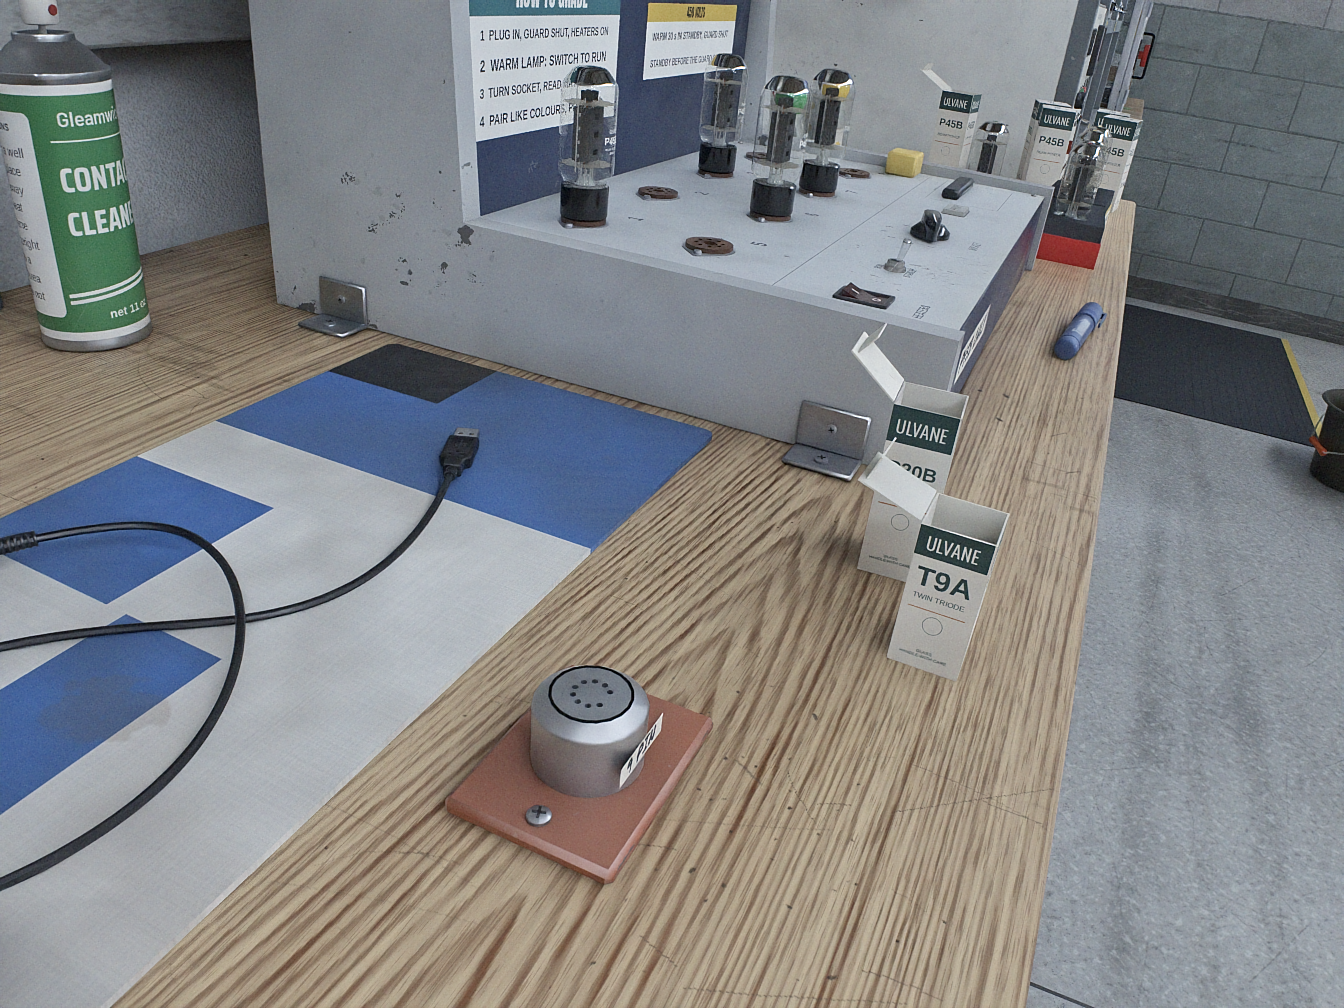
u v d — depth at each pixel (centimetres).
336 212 62.5
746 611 41.0
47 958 24.0
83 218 54.5
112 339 58.5
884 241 69.6
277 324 64.9
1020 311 83.8
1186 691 185.1
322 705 33.2
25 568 38.3
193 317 64.7
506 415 54.9
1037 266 98.7
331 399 54.7
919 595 37.3
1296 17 366.0
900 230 73.2
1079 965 129.5
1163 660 193.4
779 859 29.7
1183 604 212.6
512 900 27.5
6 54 50.3
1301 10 364.3
